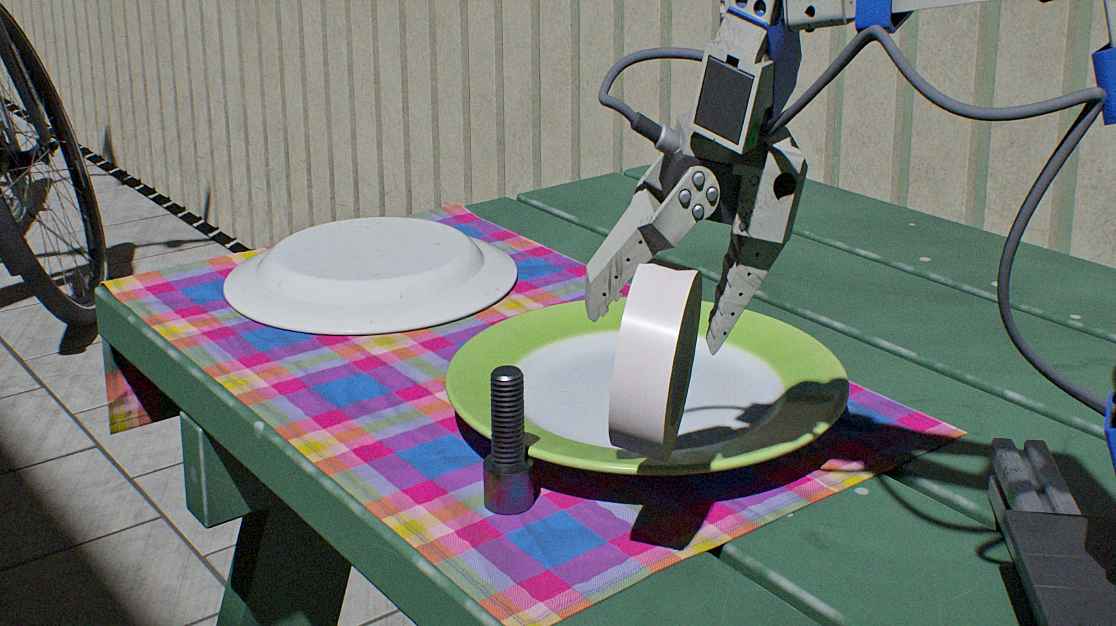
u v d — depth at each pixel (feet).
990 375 3.158
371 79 10.077
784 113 2.140
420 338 3.384
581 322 3.263
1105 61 1.845
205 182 13.058
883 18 1.991
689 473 2.533
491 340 3.130
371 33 9.978
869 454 2.786
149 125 14.152
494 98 8.769
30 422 9.581
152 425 9.513
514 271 3.785
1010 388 3.091
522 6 8.363
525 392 2.987
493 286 3.643
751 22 2.110
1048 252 3.963
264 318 3.471
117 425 3.909
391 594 2.532
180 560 7.869
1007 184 5.707
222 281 3.784
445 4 9.085
